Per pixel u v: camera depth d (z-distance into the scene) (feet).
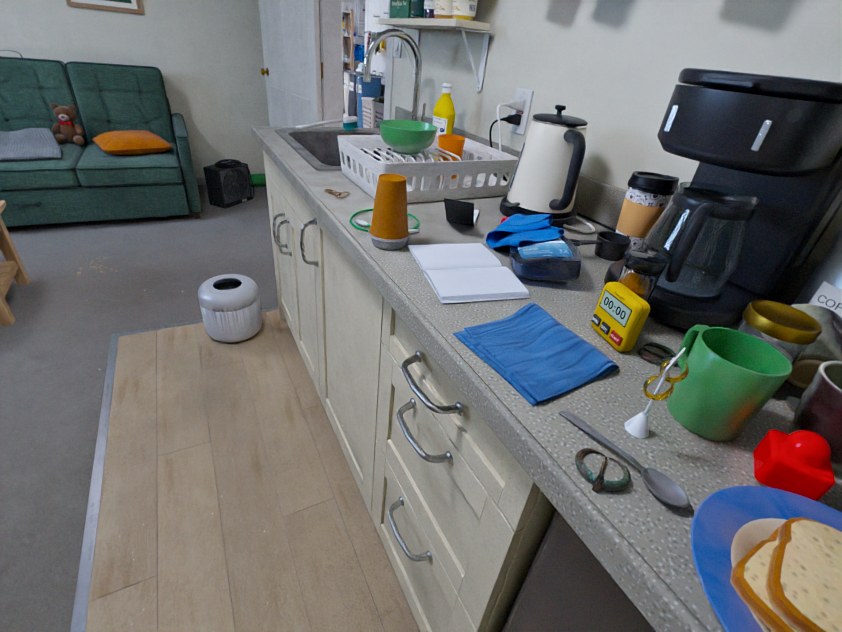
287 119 10.538
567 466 1.302
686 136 1.773
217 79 11.310
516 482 1.682
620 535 1.127
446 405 2.165
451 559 2.400
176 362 5.882
